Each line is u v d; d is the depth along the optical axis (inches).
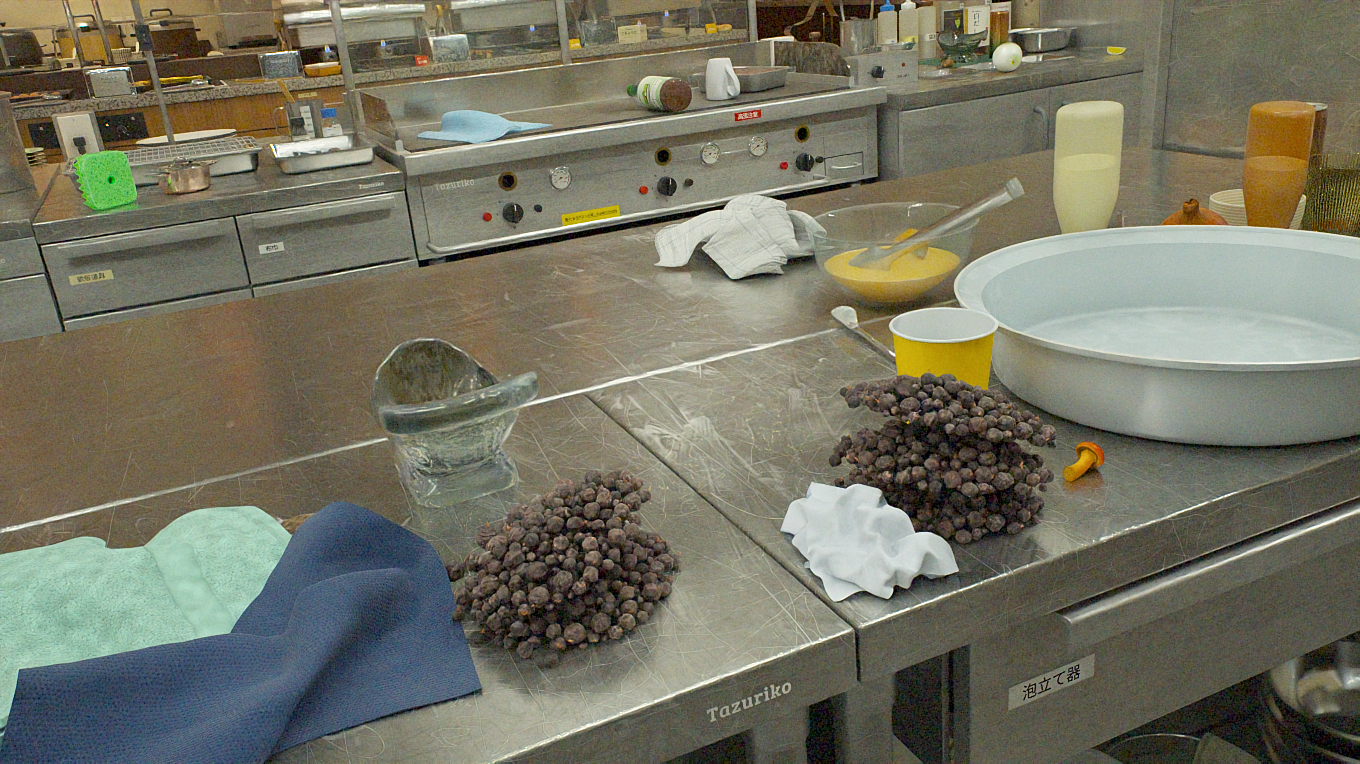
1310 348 36.62
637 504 25.71
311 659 22.66
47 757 21.09
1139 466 30.01
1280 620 32.59
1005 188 39.38
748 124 108.45
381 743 21.69
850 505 26.68
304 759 21.45
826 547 26.11
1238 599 31.42
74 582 24.28
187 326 51.77
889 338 41.65
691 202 108.21
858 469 30.35
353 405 39.81
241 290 89.38
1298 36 63.06
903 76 120.43
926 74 127.33
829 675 23.96
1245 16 65.73
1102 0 134.73
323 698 23.15
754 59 130.95
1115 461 30.41
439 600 25.70
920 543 25.08
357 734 22.02
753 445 33.46
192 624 24.21
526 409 37.94
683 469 32.28
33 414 41.88
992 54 133.42
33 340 51.68
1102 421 31.89
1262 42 65.10
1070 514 27.84
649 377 39.89
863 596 25.09
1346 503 30.79
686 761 42.76
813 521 26.53
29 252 82.40
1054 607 26.49
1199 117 70.05
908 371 31.32
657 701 22.17
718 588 25.93
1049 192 62.88
